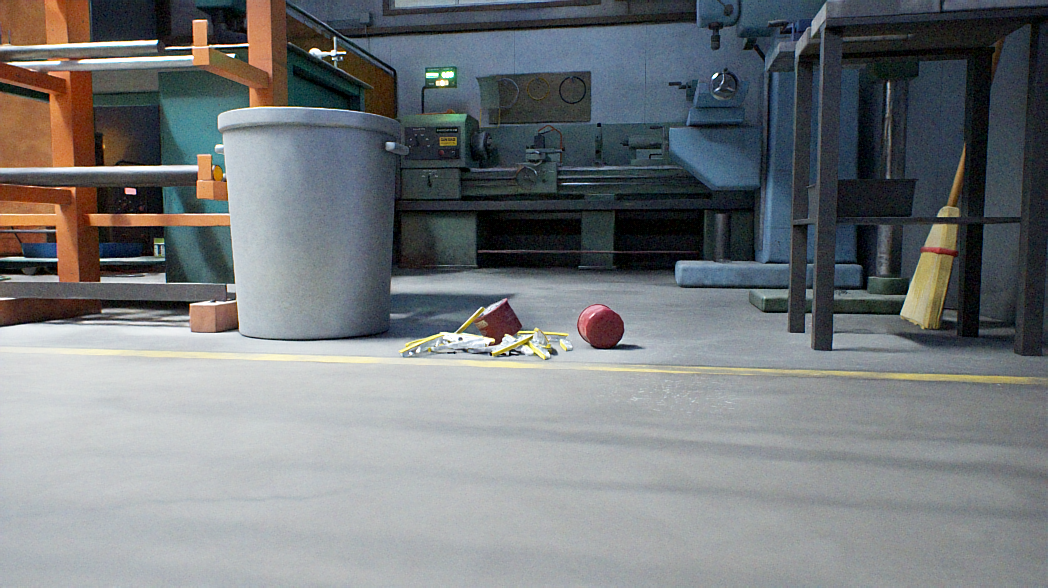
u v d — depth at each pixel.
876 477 0.844
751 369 1.533
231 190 1.991
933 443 0.985
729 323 2.367
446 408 1.180
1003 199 2.461
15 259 2.854
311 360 1.638
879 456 0.925
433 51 7.315
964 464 0.894
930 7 1.695
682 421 1.099
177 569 0.608
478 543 0.659
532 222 7.234
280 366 1.565
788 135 3.978
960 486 0.815
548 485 0.813
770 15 4.044
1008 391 1.323
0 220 2.635
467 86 7.282
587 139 6.965
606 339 1.804
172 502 0.762
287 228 1.916
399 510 0.738
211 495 0.782
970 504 0.760
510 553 0.638
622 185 6.448
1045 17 1.667
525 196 7.102
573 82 7.072
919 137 3.258
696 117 4.032
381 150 2.023
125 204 6.115
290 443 0.979
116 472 0.859
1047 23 1.667
